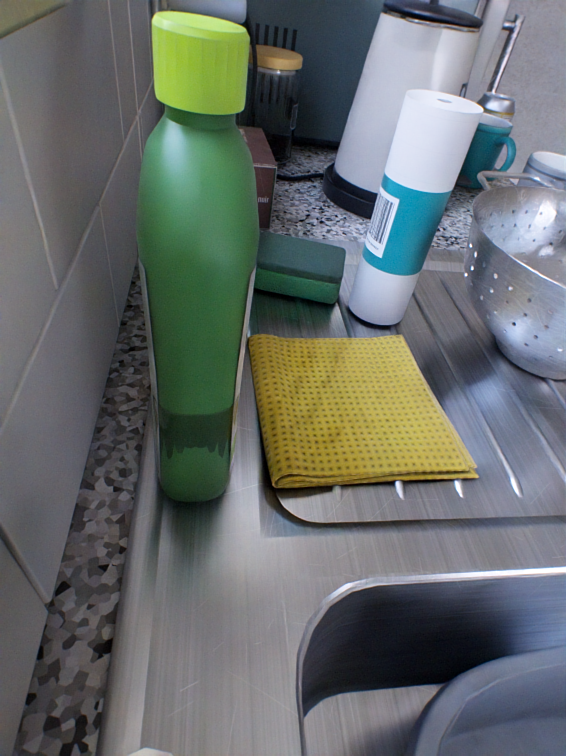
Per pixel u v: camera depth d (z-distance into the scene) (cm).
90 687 20.4
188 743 19.3
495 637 34.3
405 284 41.0
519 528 29.2
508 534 28.8
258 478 29.2
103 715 19.6
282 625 23.1
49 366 21.4
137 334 37.9
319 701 36.8
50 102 20.8
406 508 29.9
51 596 22.5
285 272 43.5
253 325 40.9
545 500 31.9
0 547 16.8
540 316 32.9
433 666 37.5
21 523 18.6
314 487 30.0
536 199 45.0
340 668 34.9
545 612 31.9
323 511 28.8
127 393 33.1
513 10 145.4
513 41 97.8
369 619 28.9
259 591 24.2
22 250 18.1
